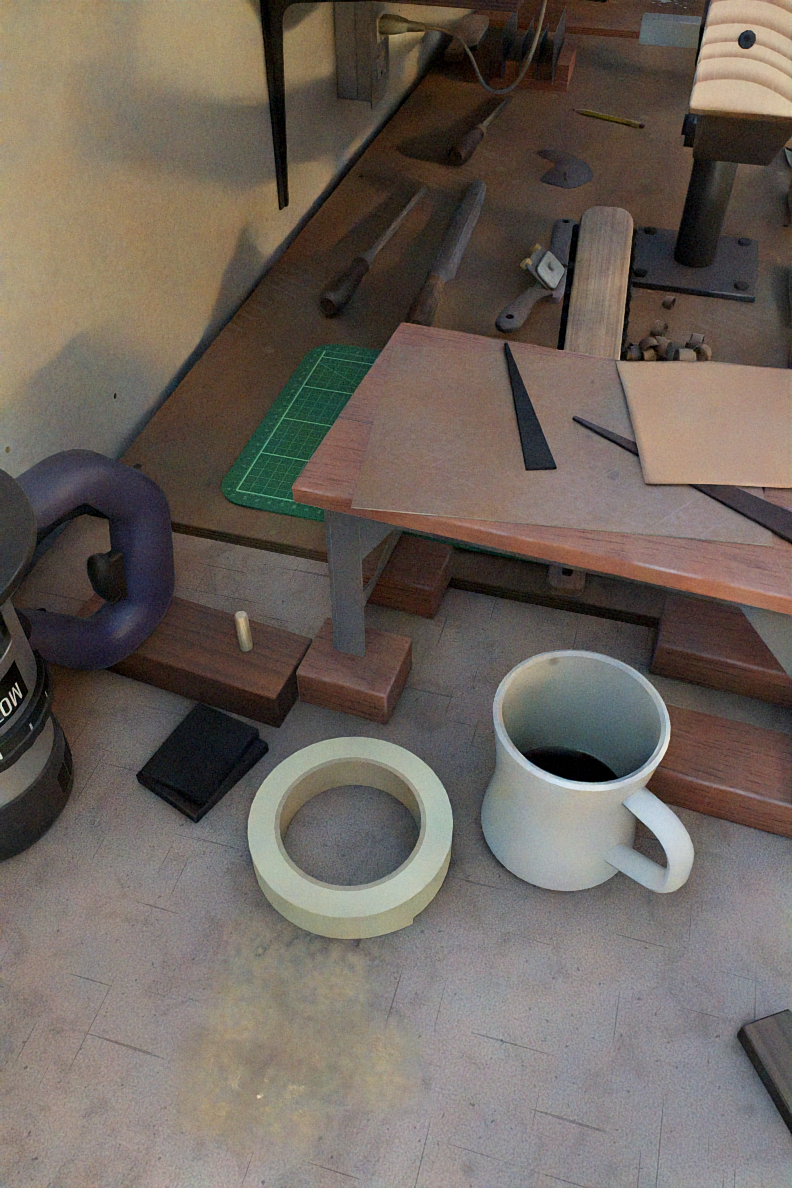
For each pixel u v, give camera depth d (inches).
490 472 18.91
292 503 28.56
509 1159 16.48
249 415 31.95
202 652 23.04
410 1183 16.23
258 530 27.91
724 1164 16.42
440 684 23.85
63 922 19.49
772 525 17.65
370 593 24.36
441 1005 18.32
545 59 53.55
